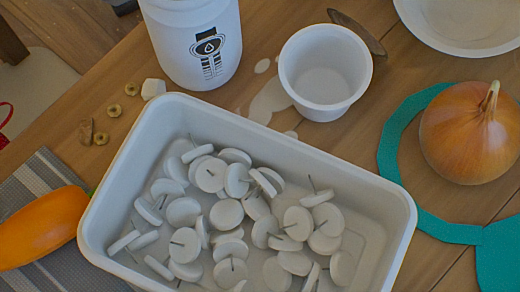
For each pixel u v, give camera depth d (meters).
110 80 0.719
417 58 0.721
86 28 1.572
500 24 0.709
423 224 0.668
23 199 0.681
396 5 0.684
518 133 0.619
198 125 0.659
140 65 0.723
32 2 1.592
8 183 0.686
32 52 1.047
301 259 0.638
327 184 0.650
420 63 0.720
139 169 0.654
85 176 0.690
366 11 0.737
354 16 0.736
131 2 1.556
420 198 0.680
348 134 0.699
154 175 0.687
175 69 0.668
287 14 0.737
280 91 0.712
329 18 0.735
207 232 0.653
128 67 0.723
